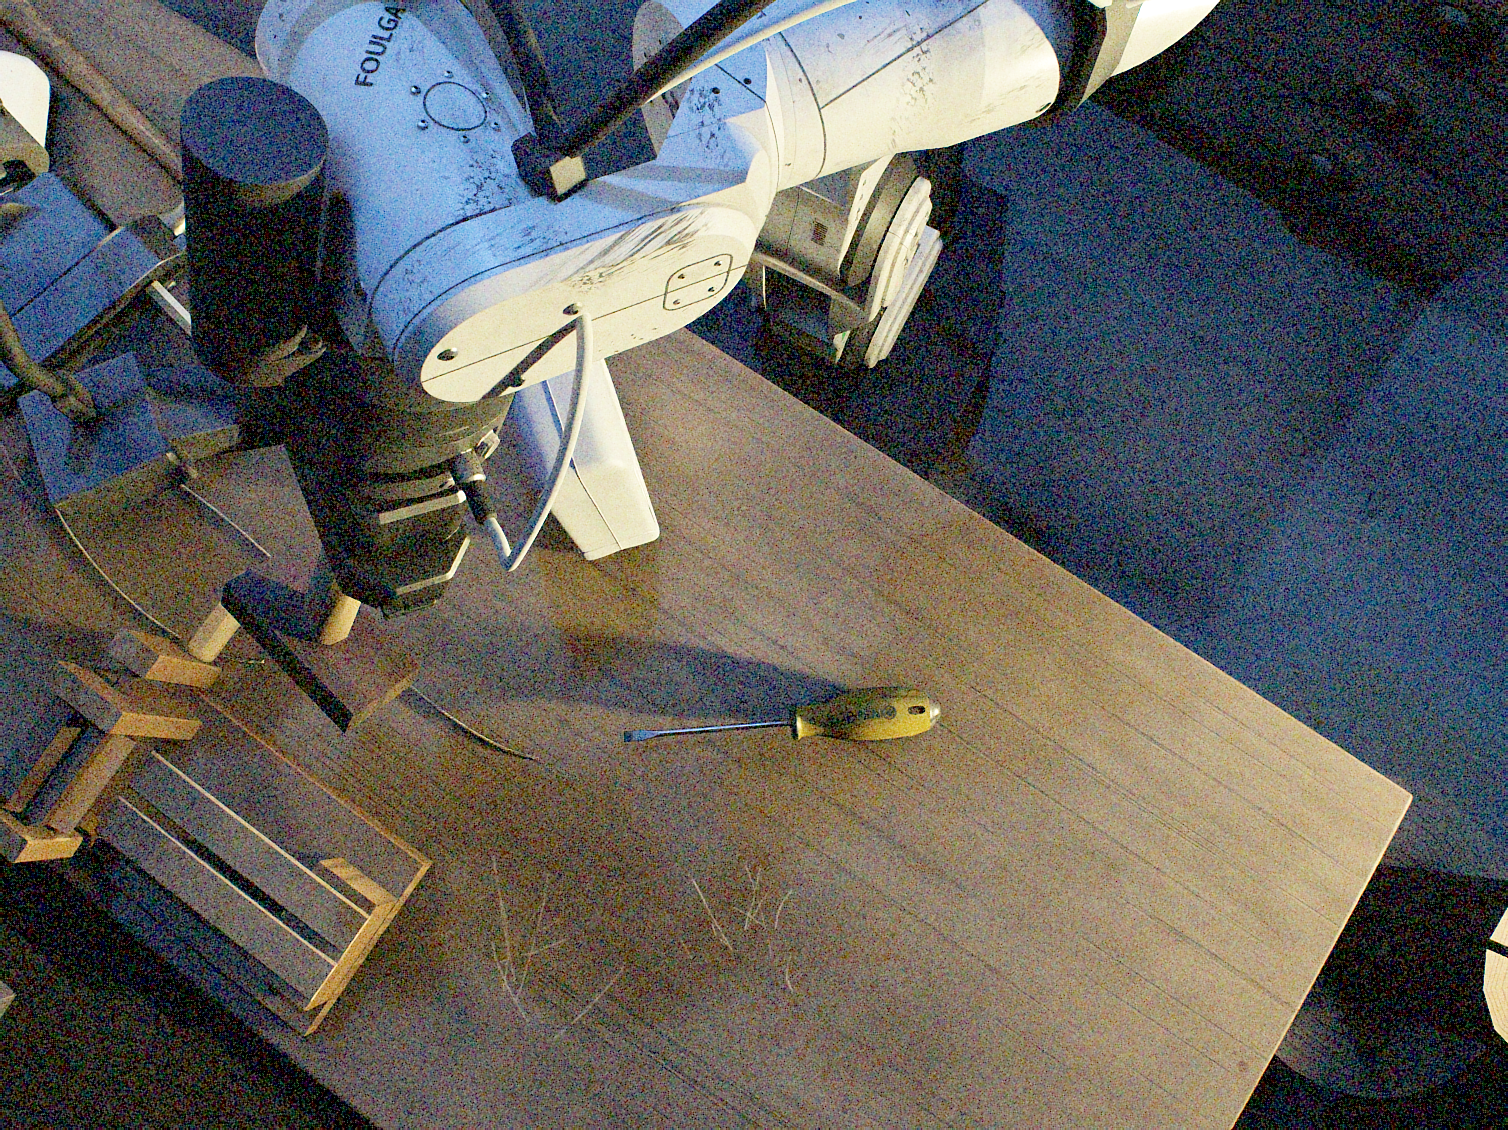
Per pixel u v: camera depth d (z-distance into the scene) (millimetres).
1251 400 1708
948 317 1556
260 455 812
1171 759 762
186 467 354
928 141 355
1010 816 755
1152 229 1769
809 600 787
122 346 832
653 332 333
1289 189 1768
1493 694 1610
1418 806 1171
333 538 438
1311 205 1769
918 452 1516
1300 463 1686
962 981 733
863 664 777
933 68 328
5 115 474
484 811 758
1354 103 1497
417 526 429
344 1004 732
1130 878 746
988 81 336
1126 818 754
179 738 734
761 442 811
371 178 279
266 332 307
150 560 797
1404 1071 1114
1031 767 762
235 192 253
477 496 381
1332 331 1731
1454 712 1605
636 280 297
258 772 745
